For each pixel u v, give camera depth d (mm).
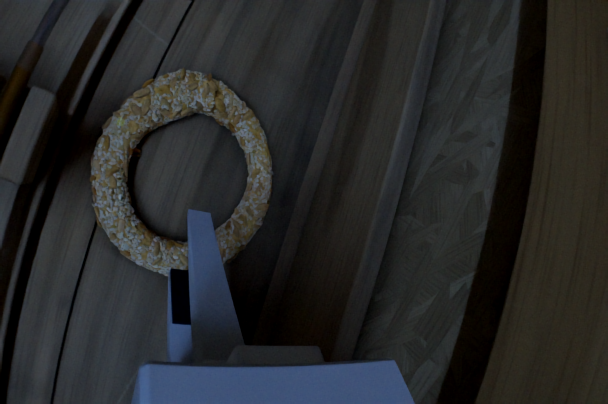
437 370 177
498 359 138
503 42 213
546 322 129
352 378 74
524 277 142
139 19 196
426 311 196
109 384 196
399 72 251
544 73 163
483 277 177
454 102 230
